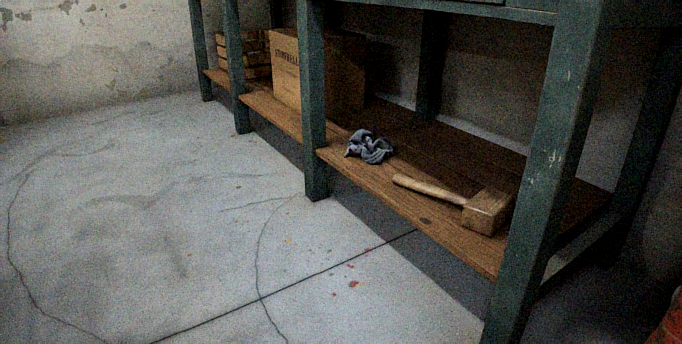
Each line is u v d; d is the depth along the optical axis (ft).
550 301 2.989
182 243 3.615
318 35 3.553
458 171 3.614
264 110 5.165
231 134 6.113
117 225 3.842
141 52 7.483
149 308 2.874
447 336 2.706
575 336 2.665
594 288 3.102
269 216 4.050
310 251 3.544
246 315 2.857
